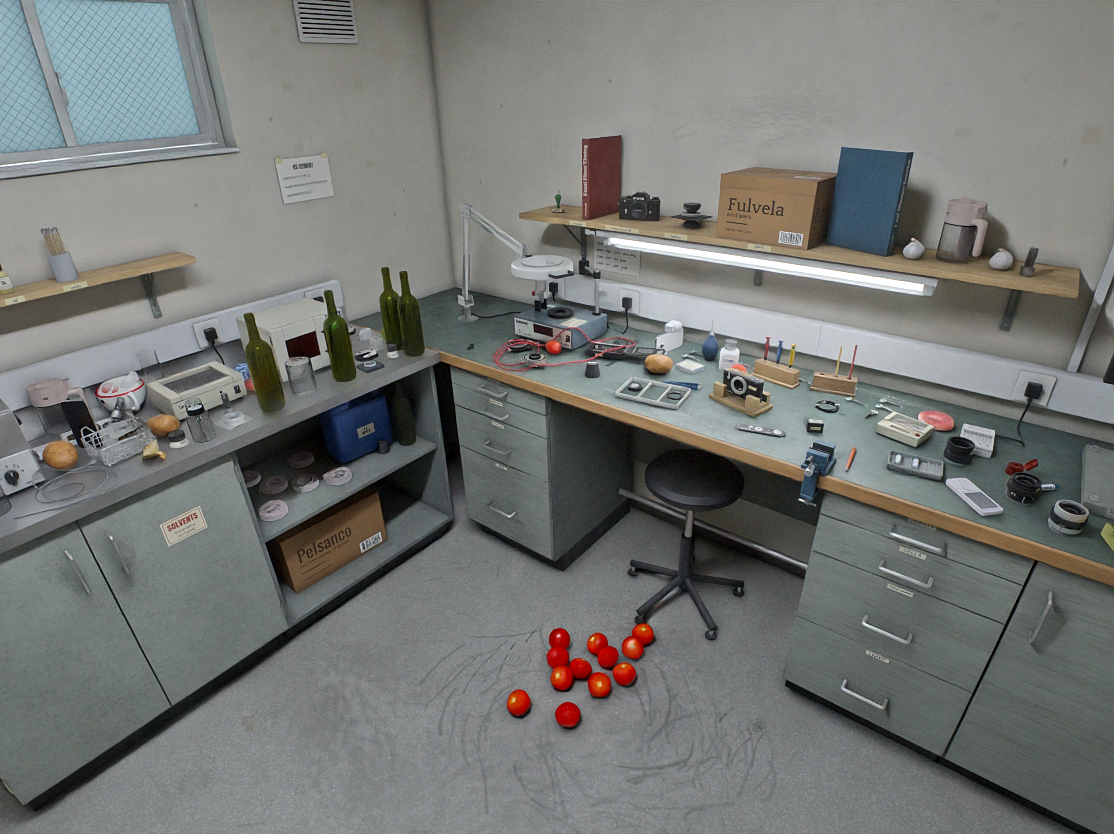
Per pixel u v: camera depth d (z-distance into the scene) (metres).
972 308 1.675
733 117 1.870
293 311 2.076
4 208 1.579
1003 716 1.450
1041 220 1.502
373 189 2.466
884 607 1.540
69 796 1.644
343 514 2.256
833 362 1.980
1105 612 1.221
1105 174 1.390
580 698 1.929
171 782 1.688
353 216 2.429
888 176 1.528
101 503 1.466
